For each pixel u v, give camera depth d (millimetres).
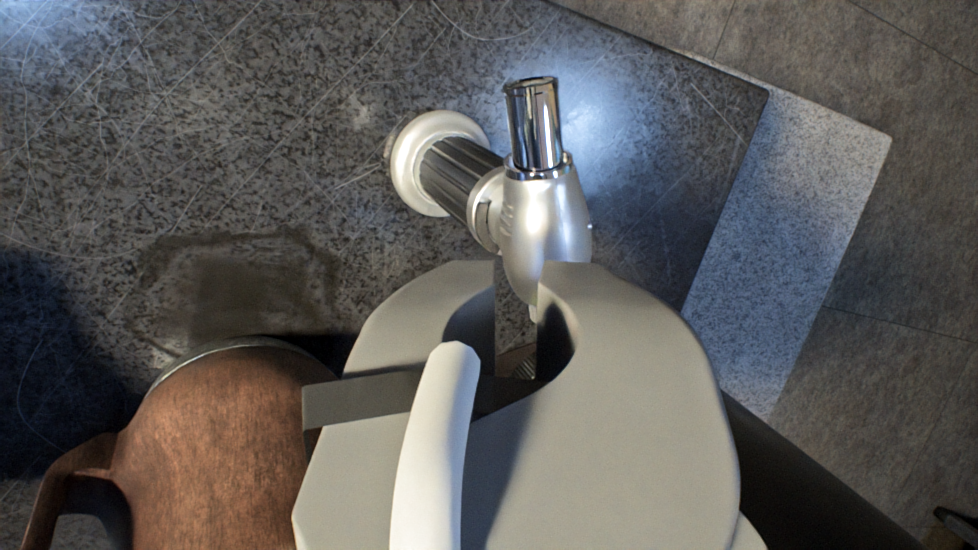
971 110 1598
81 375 365
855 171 909
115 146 334
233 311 381
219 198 359
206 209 359
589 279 171
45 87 315
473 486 101
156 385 355
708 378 124
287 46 346
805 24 1350
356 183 382
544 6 385
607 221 448
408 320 143
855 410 1816
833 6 1359
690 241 478
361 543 92
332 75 358
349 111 367
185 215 356
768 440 281
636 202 451
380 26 359
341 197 381
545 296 163
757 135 832
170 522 263
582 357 129
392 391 118
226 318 381
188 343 379
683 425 112
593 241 450
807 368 1690
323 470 104
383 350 132
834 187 905
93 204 339
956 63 1531
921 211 1650
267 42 342
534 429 112
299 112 359
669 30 1250
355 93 365
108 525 305
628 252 463
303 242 382
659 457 106
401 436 111
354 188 382
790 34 1345
